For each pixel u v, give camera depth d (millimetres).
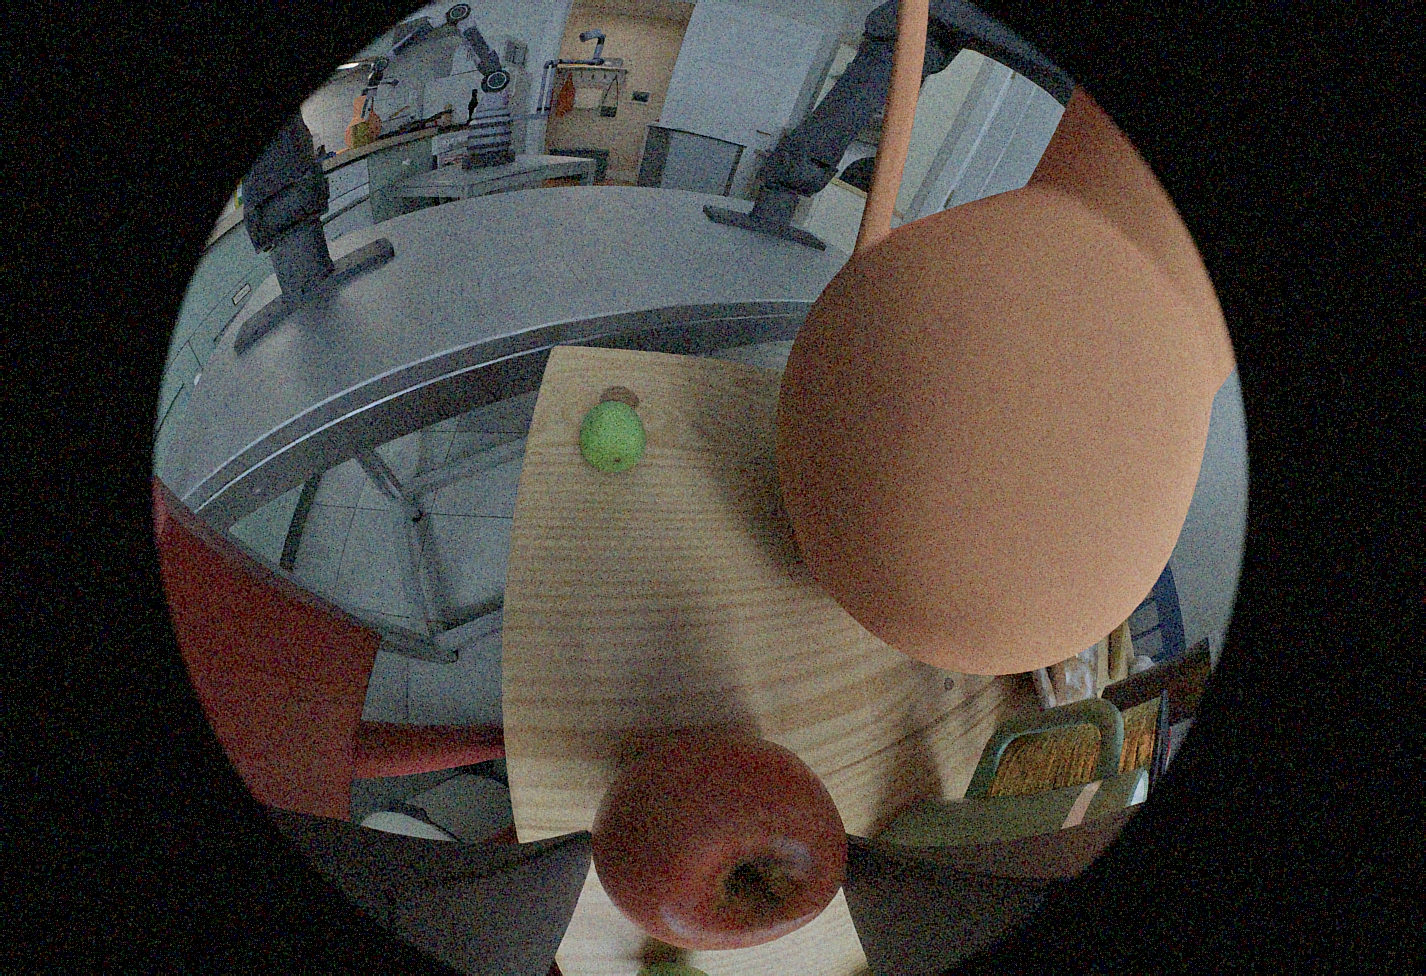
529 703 85
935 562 53
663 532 131
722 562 131
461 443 910
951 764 96
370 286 167
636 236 289
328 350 125
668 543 129
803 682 111
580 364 170
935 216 57
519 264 214
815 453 77
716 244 324
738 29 867
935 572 54
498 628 574
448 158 791
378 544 668
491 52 318
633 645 105
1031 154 376
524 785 69
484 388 187
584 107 2422
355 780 308
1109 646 168
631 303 209
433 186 560
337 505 664
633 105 2586
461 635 537
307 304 140
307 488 604
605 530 126
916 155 762
